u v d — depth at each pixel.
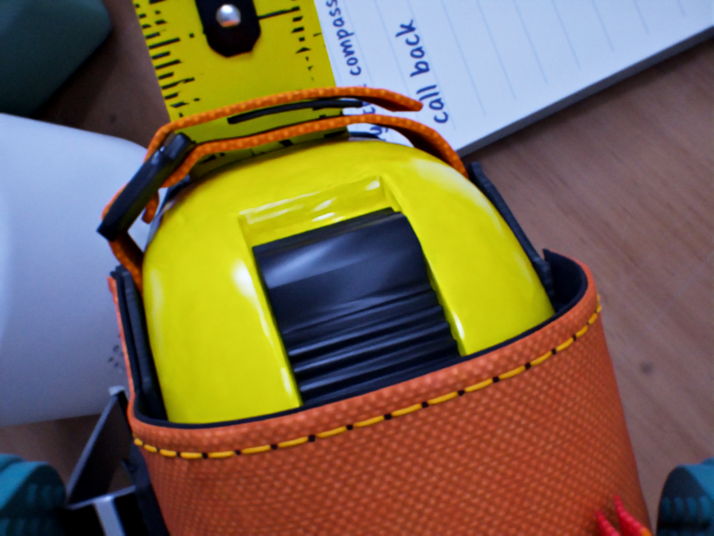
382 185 0.115
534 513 0.094
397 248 0.100
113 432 0.149
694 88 0.236
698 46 0.236
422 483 0.091
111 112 0.329
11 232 0.233
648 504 0.238
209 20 0.150
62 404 0.271
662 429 0.237
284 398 0.096
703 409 0.232
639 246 0.241
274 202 0.113
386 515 0.091
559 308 0.117
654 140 0.240
